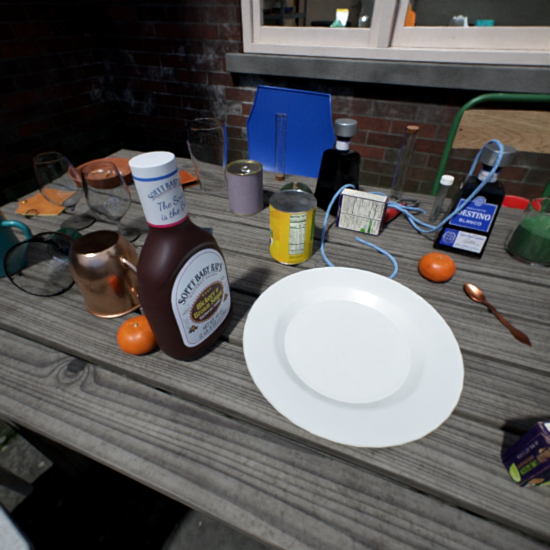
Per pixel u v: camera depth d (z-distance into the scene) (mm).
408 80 1488
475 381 377
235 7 1658
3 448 1002
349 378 375
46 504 889
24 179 1951
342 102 1706
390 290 465
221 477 302
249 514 280
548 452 261
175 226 310
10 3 1685
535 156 1497
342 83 1654
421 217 663
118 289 433
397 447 321
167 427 338
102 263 408
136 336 388
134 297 458
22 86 1821
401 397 345
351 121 577
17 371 391
